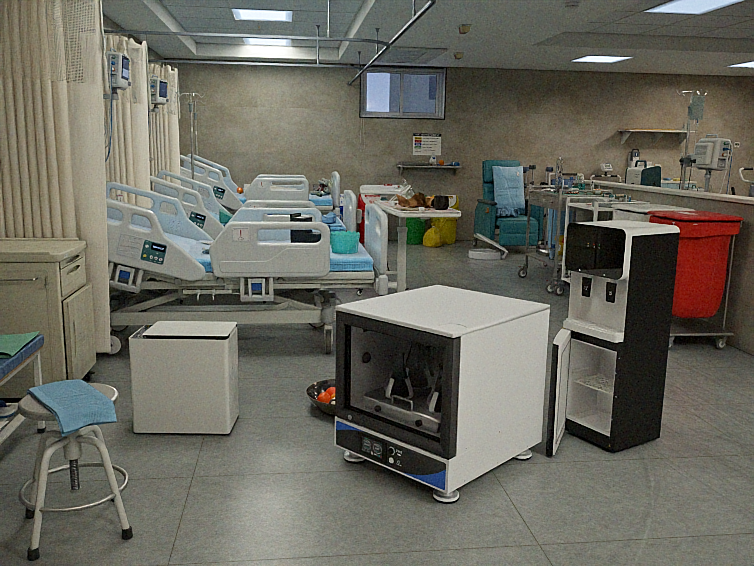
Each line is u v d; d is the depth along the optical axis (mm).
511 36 7004
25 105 3667
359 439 2825
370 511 2537
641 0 5960
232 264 4127
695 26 7134
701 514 2555
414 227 9572
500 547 2321
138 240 4037
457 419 2532
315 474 2817
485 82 9771
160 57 8948
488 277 7235
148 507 2540
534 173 10097
